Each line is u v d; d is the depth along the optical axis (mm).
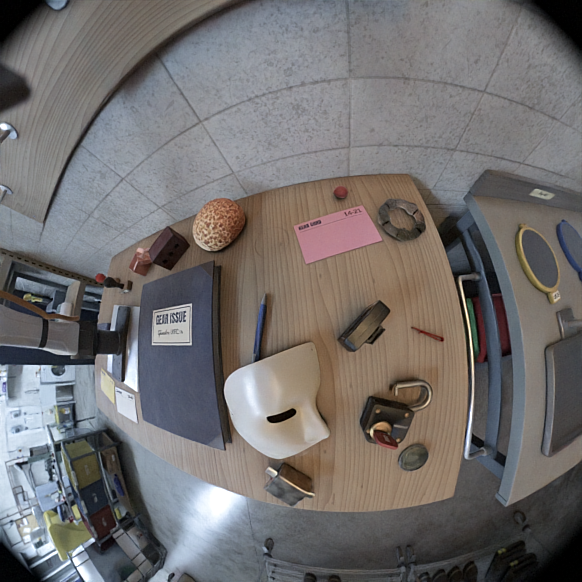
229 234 259
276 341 226
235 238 292
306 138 203
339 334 208
